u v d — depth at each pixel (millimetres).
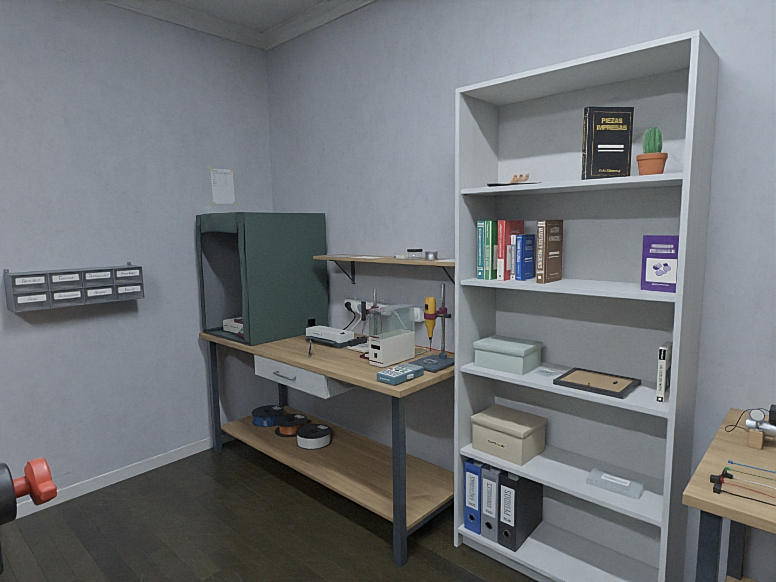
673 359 1444
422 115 2356
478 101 1948
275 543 2128
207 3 2636
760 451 1305
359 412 2893
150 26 2623
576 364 1950
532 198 2004
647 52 1442
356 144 2680
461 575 1917
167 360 2828
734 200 1555
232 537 2174
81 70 2403
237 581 1902
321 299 2885
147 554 2069
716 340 1628
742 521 1037
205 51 2856
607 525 1931
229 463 2860
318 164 2915
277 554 2056
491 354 1944
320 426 2818
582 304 1908
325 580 1901
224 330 2954
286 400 3335
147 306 2722
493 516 1968
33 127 2278
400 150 2472
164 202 2748
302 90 2945
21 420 2330
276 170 3207
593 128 1579
